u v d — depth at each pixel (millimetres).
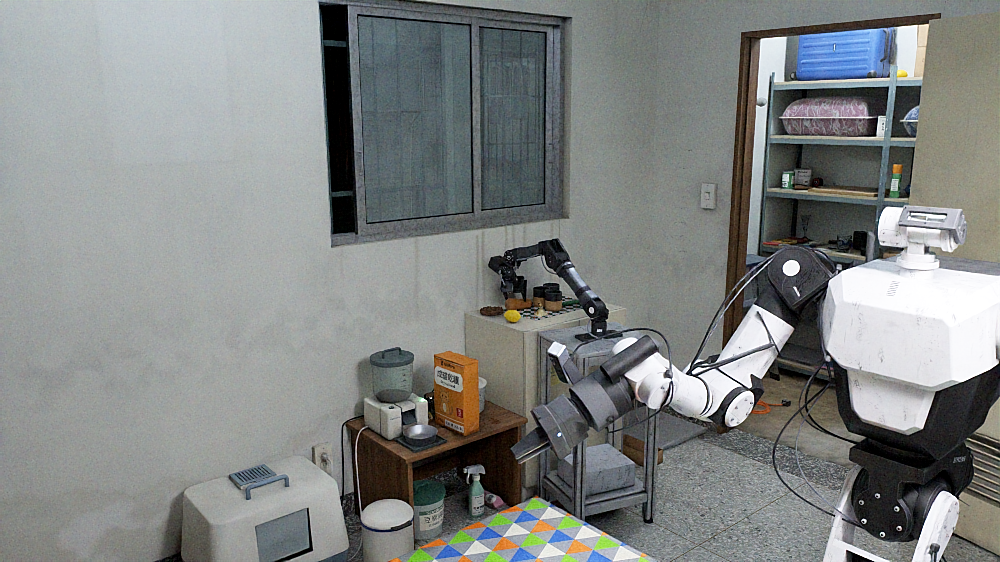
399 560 1469
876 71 4308
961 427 1249
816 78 4560
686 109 3912
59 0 2269
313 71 2810
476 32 3314
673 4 3882
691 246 4011
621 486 3140
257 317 2829
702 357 4059
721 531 3096
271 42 2693
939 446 1266
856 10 3192
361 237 3109
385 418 2949
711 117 3805
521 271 3639
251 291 2797
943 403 1234
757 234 4898
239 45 2625
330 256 2979
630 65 3885
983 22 2747
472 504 3195
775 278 1445
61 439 2470
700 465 3677
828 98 4500
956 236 1212
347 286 3049
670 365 1267
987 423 2879
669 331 4206
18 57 2227
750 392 1435
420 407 3024
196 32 2529
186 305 2655
